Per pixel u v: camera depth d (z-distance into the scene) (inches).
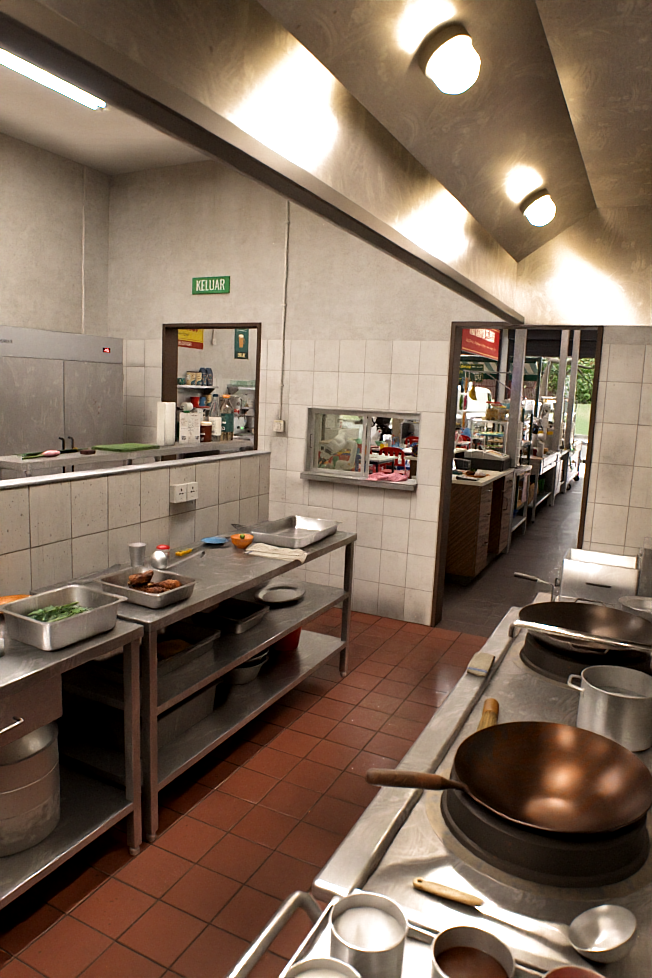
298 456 200.22
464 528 226.26
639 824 48.58
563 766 58.15
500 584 232.09
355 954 34.19
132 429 228.25
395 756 118.90
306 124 50.38
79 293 215.11
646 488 158.28
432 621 186.48
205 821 98.38
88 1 30.69
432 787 50.63
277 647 143.13
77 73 29.76
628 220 116.73
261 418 204.51
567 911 43.51
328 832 96.93
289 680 128.74
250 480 149.75
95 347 191.62
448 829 52.01
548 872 46.28
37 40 26.69
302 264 192.37
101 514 109.39
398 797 54.56
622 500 161.05
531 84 69.15
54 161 199.75
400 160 68.17
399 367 182.85
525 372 711.60
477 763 57.42
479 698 75.58
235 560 120.22
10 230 189.11
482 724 66.00
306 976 32.78
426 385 180.01
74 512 104.04
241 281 202.18
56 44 27.11
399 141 67.35
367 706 137.83
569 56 65.67
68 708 106.87
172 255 212.58
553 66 67.84
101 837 93.31
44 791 78.90
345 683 148.41
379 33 51.26
